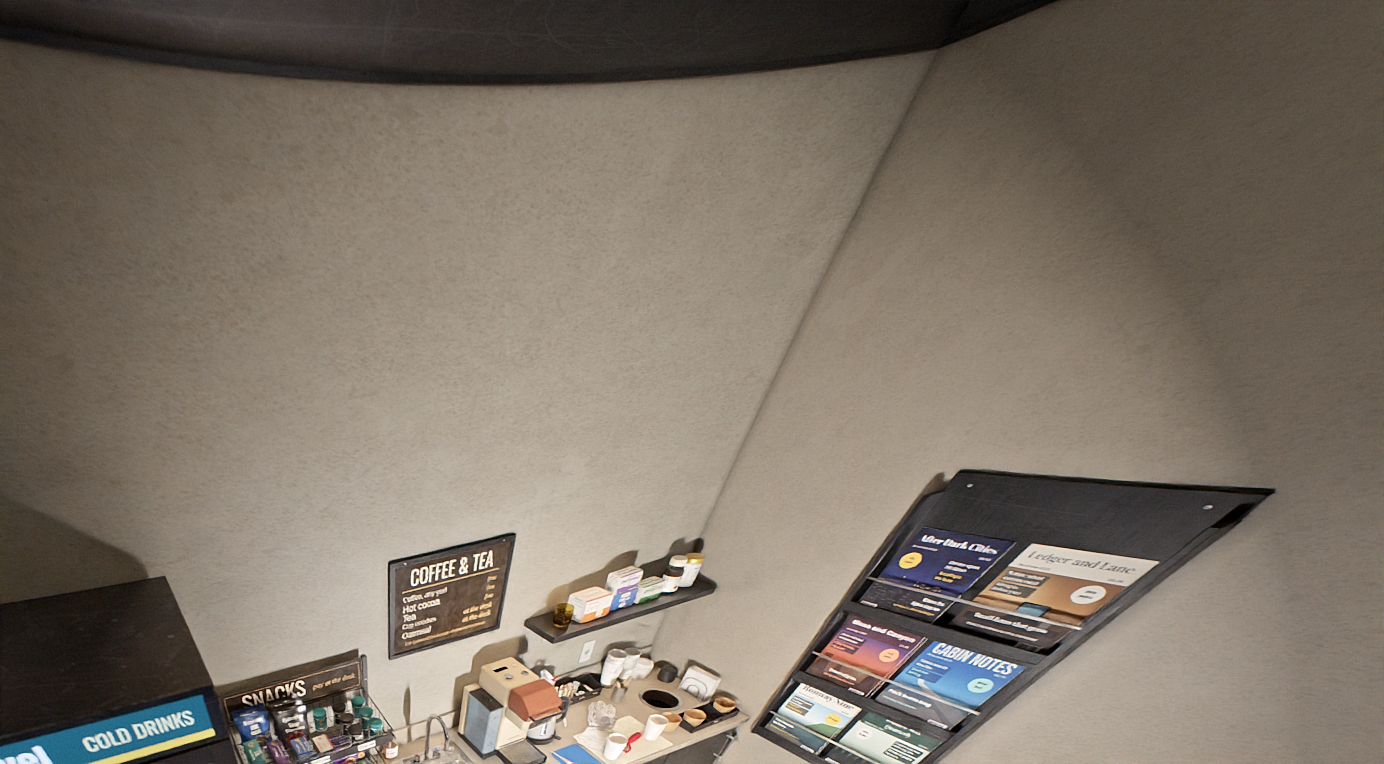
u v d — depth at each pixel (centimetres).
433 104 118.5
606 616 224.2
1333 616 136.4
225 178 111.2
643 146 140.3
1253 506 138.2
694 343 179.6
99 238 108.7
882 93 160.2
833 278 184.3
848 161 166.9
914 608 182.6
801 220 170.9
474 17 110.9
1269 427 135.7
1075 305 150.0
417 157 121.9
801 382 196.9
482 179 129.1
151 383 124.2
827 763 216.9
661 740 234.9
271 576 164.5
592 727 243.8
